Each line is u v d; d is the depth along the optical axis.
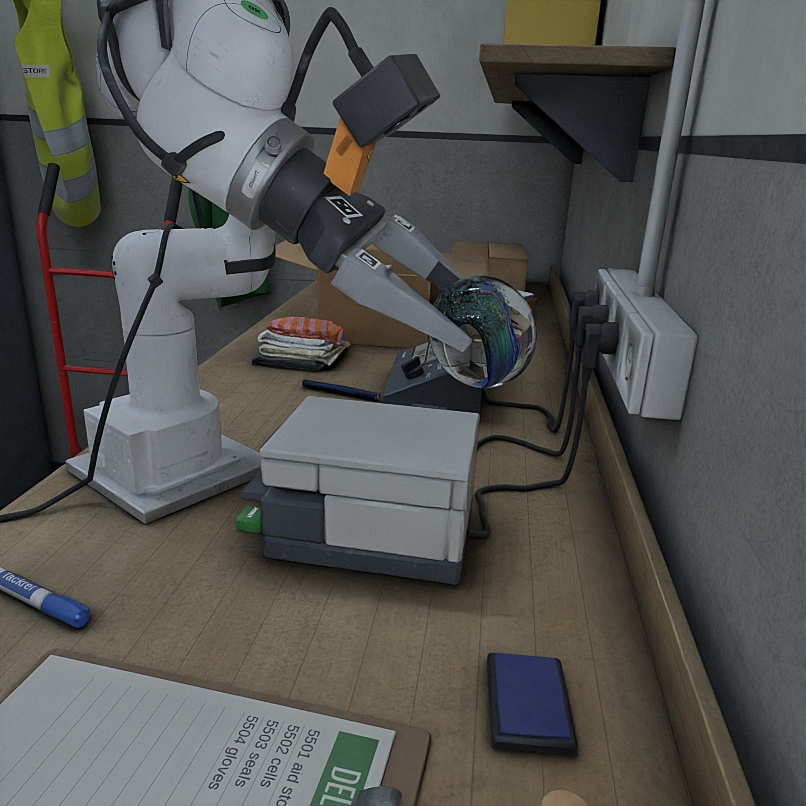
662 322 0.680
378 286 0.432
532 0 1.564
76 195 2.069
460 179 2.022
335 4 1.907
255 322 2.280
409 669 0.561
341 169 0.452
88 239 2.262
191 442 0.802
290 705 0.517
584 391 0.808
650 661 0.581
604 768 0.480
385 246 0.521
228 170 0.444
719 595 0.530
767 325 0.484
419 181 2.041
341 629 0.603
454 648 0.586
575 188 1.854
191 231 0.770
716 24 0.681
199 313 2.298
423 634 0.601
